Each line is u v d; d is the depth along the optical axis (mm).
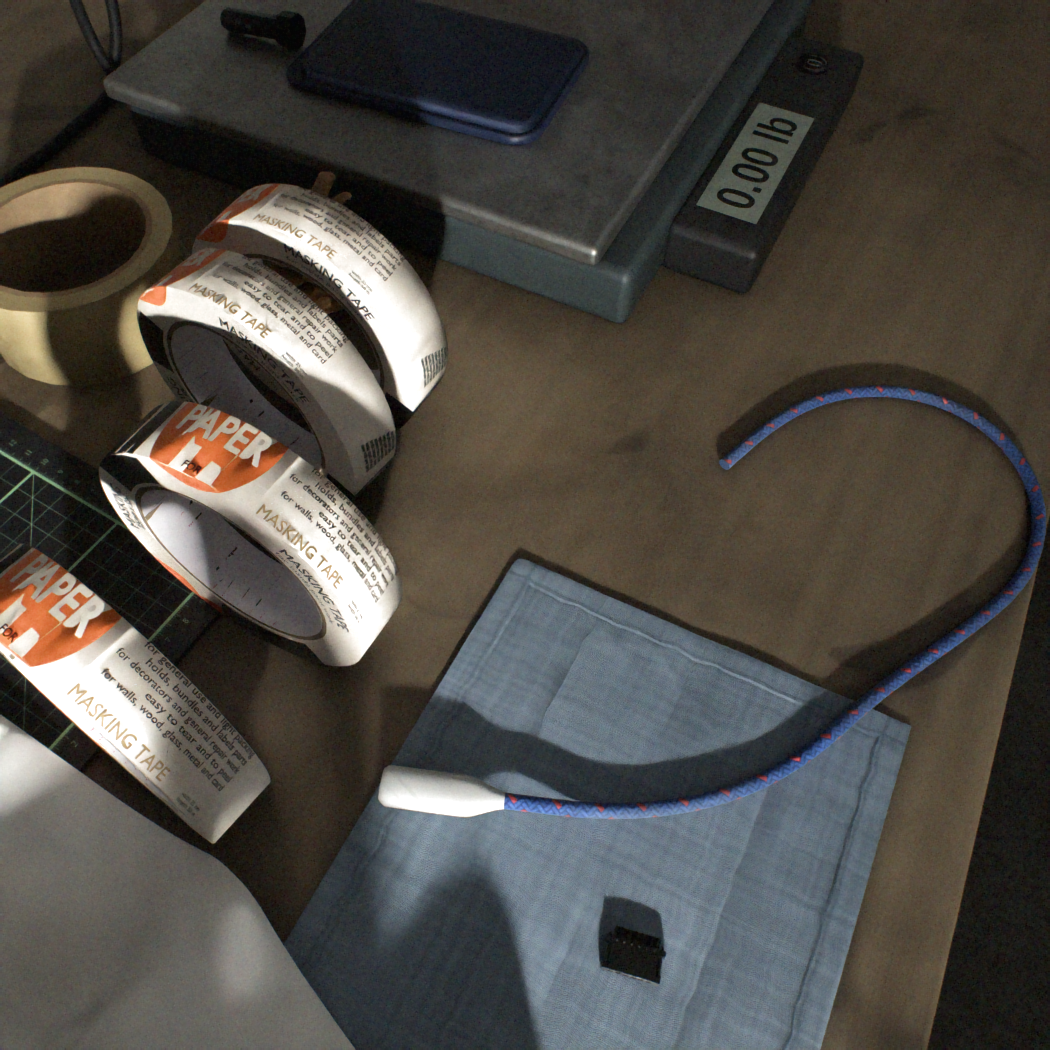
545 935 320
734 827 340
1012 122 580
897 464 434
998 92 597
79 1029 281
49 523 405
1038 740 1306
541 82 496
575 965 315
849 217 528
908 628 388
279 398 449
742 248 470
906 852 339
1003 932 1169
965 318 486
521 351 469
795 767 348
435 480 425
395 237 502
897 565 405
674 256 491
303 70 503
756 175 499
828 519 417
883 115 581
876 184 545
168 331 367
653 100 505
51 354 434
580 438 439
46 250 481
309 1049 294
